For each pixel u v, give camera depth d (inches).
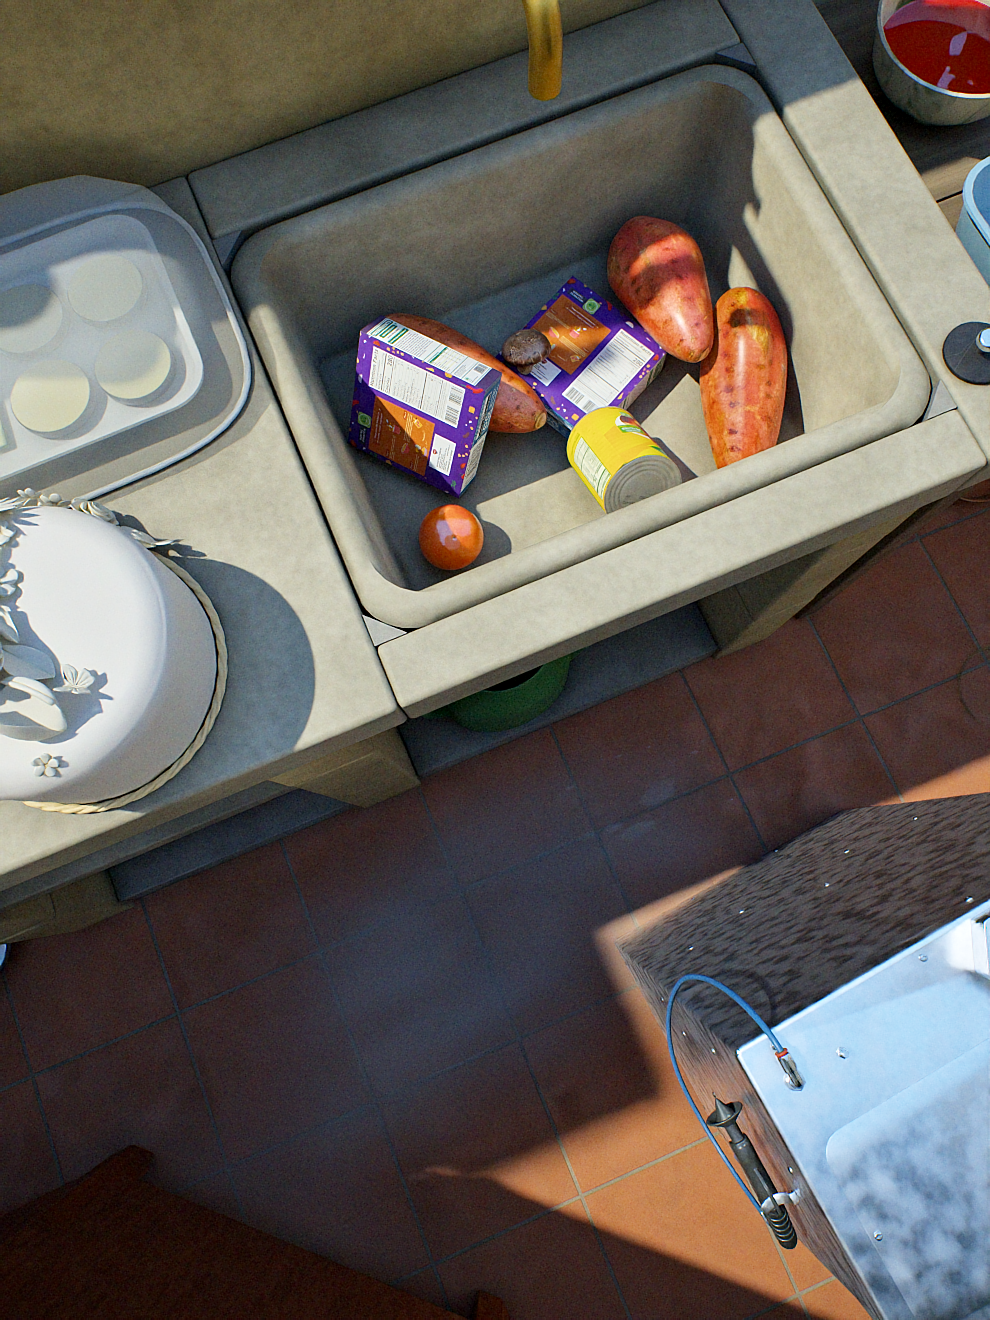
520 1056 56.53
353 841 59.61
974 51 35.73
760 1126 29.55
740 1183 36.51
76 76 26.86
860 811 54.96
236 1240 49.20
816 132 31.33
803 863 48.46
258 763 26.95
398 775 50.88
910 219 30.50
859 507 28.30
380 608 28.07
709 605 57.82
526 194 33.23
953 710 60.73
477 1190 54.92
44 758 22.39
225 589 28.12
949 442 28.72
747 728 60.73
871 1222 24.88
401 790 58.41
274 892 59.00
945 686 61.09
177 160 30.96
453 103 31.88
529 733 60.79
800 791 59.75
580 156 32.60
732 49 32.29
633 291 34.51
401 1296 49.71
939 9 36.20
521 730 58.25
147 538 27.75
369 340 31.84
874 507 28.33
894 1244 24.75
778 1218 30.74
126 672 23.05
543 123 32.11
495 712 52.39
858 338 30.62
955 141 36.62
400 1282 53.91
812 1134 25.41
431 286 35.68
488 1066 56.44
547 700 54.96
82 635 23.28
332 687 27.37
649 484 31.83
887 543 46.95
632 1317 53.28
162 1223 48.19
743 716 60.92
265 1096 56.31
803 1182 25.75
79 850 27.68
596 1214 54.50
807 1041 25.95
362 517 28.93
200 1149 55.72
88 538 23.88
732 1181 54.75
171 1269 44.41
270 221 31.24
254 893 59.01
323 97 30.96
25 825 26.65
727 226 35.54
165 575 24.51
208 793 27.50
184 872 56.70
